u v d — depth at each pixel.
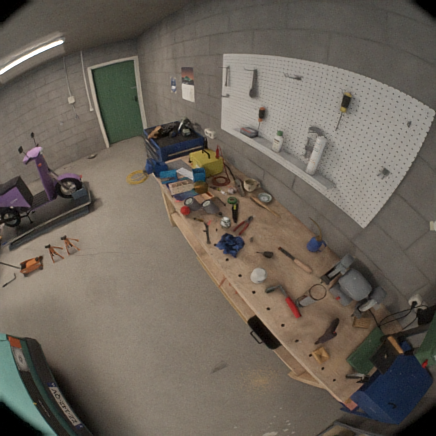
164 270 1.866
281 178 1.227
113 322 1.414
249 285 0.930
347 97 0.545
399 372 0.401
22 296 1.334
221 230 1.172
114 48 2.120
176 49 1.422
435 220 0.439
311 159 0.841
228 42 0.895
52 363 0.878
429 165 0.404
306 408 0.785
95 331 1.308
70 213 2.355
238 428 0.681
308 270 0.959
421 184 0.466
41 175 1.650
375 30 0.241
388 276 0.729
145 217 2.350
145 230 2.210
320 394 0.884
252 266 1.007
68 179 2.073
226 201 1.345
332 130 0.727
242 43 0.822
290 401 0.883
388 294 0.739
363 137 0.610
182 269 1.886
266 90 0.913
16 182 1.499
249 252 1.069
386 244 0.711
